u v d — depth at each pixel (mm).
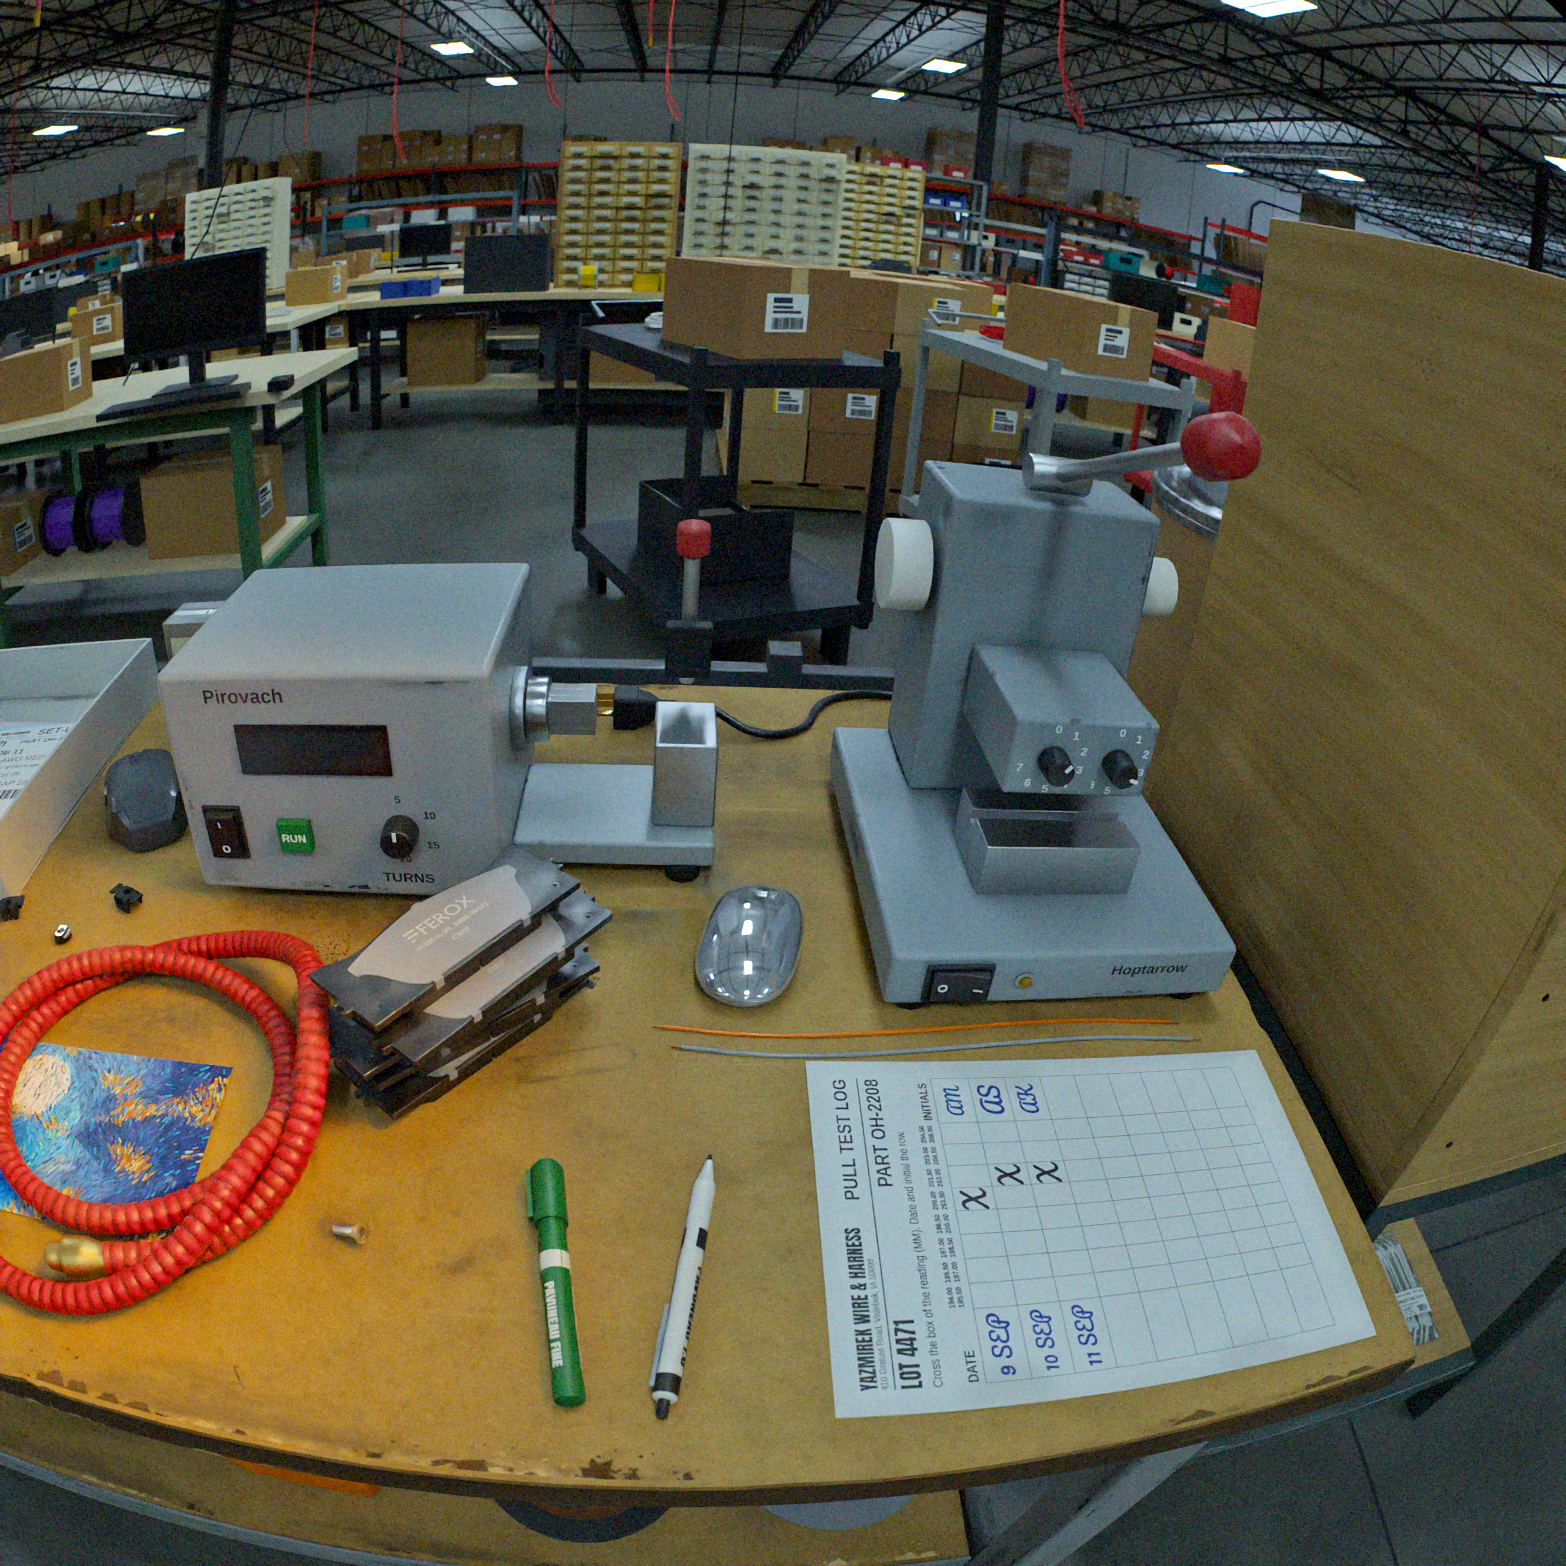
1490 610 477
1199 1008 606
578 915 548
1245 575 772
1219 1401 374
